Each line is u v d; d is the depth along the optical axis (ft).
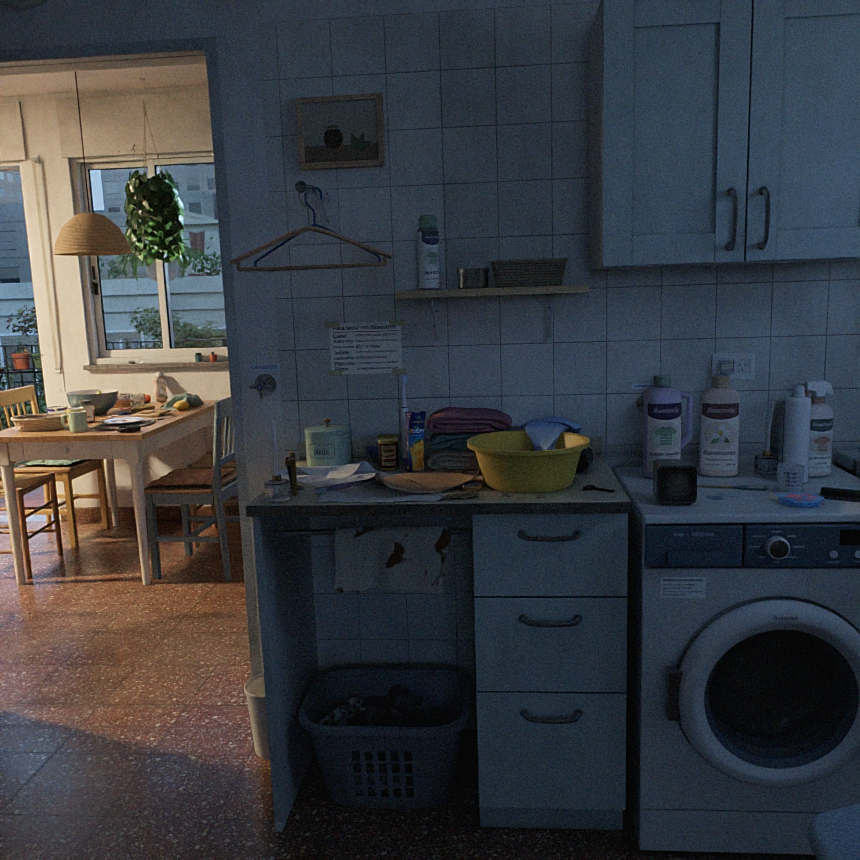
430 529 6.663
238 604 12.306
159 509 17.046
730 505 6.303
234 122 7.729
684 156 6.543
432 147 7.617
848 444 7.758
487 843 6.827
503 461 6.434
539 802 6.739
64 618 11.992
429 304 7.865
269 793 7.614
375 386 8.045
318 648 8.567
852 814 2.610
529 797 6.739
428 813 7.244
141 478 13.018
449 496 6.356
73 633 11.439
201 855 6.800
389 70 7.533
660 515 6.113
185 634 11.275
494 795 6.762
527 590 6.439
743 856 6.570
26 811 7.468
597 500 6.194
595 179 7.033
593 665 6.499
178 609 12.189
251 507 6.406
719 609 6.200
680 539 6.114
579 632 6.462
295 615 7.643
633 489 6.892
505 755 6.693
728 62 6.375
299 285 7.939
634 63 6.457
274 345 8.060
